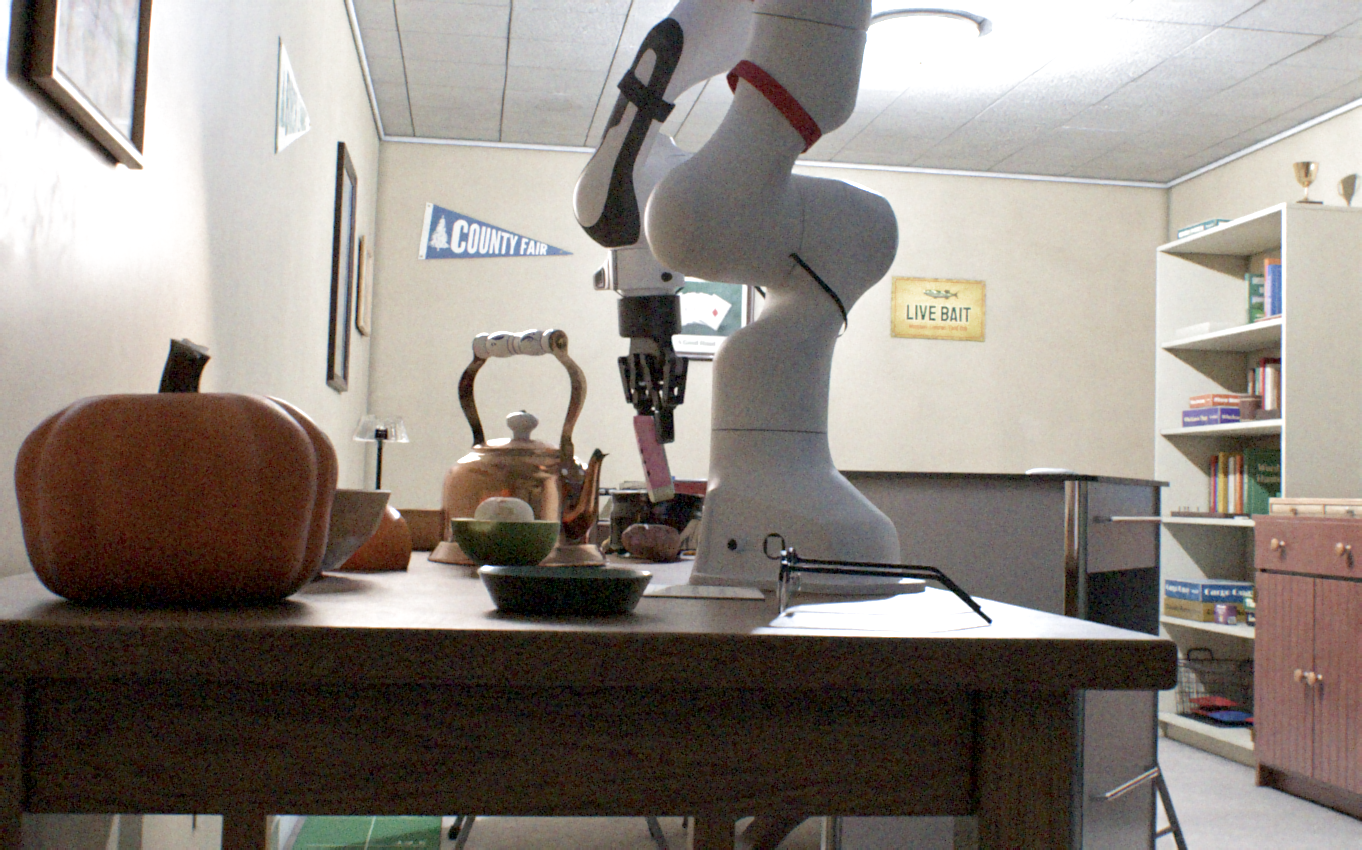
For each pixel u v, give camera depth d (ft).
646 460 6.059
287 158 10.821
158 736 3.093
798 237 4.775
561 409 20.504
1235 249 18.949
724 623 3.290
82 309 5.332
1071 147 19.901
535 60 16.619
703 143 20.338
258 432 3.310
